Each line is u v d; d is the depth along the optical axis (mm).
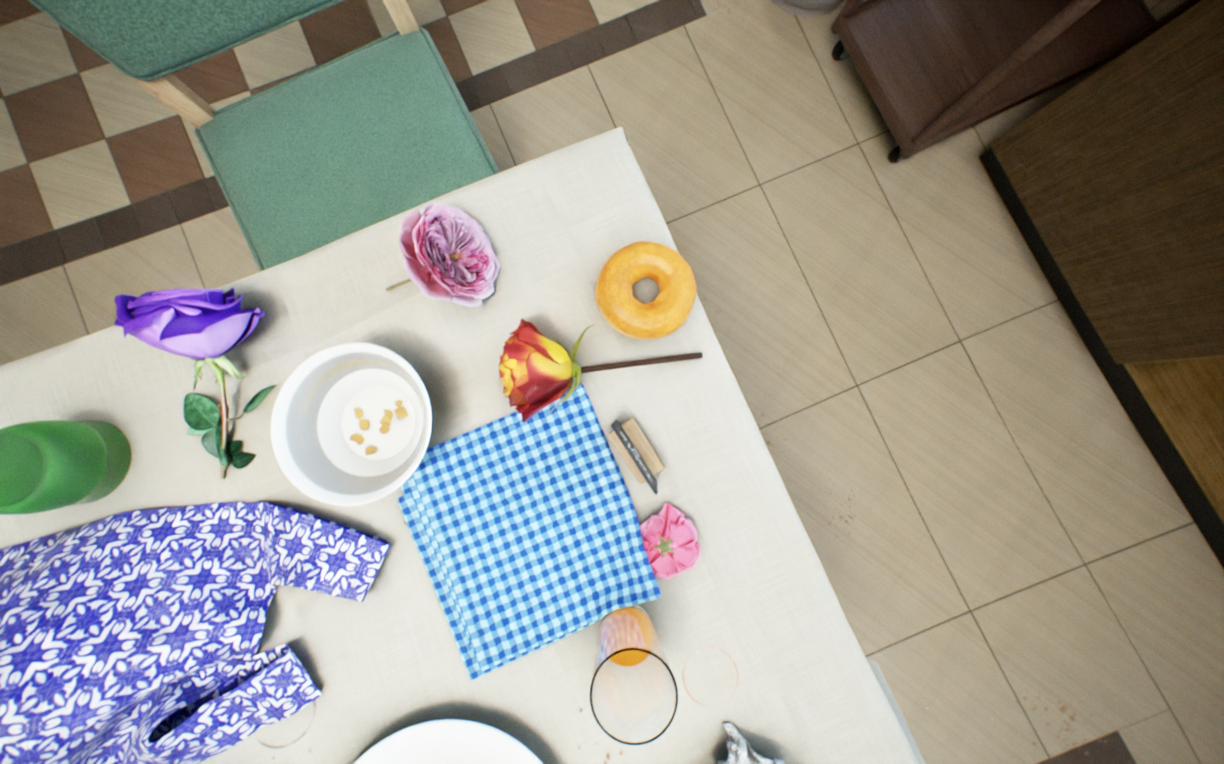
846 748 443
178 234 1276
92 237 1275
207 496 468
